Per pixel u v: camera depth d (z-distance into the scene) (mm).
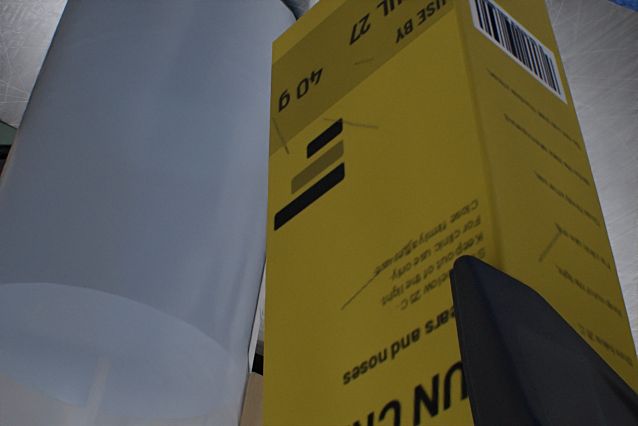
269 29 328
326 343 144
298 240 162
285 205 170
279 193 174
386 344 134
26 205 277
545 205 143
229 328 279
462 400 119
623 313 142
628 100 359
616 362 132
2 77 395
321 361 143
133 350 254
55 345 250
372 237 148
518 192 139
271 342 154
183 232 277
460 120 145
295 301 154
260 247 303
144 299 261
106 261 263
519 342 109
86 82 299
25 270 263
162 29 307
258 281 300
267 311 159
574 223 147
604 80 353
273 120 188
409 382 127
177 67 301
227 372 275
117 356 252
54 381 246
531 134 153
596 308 137
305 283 155
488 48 159
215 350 272
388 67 166
